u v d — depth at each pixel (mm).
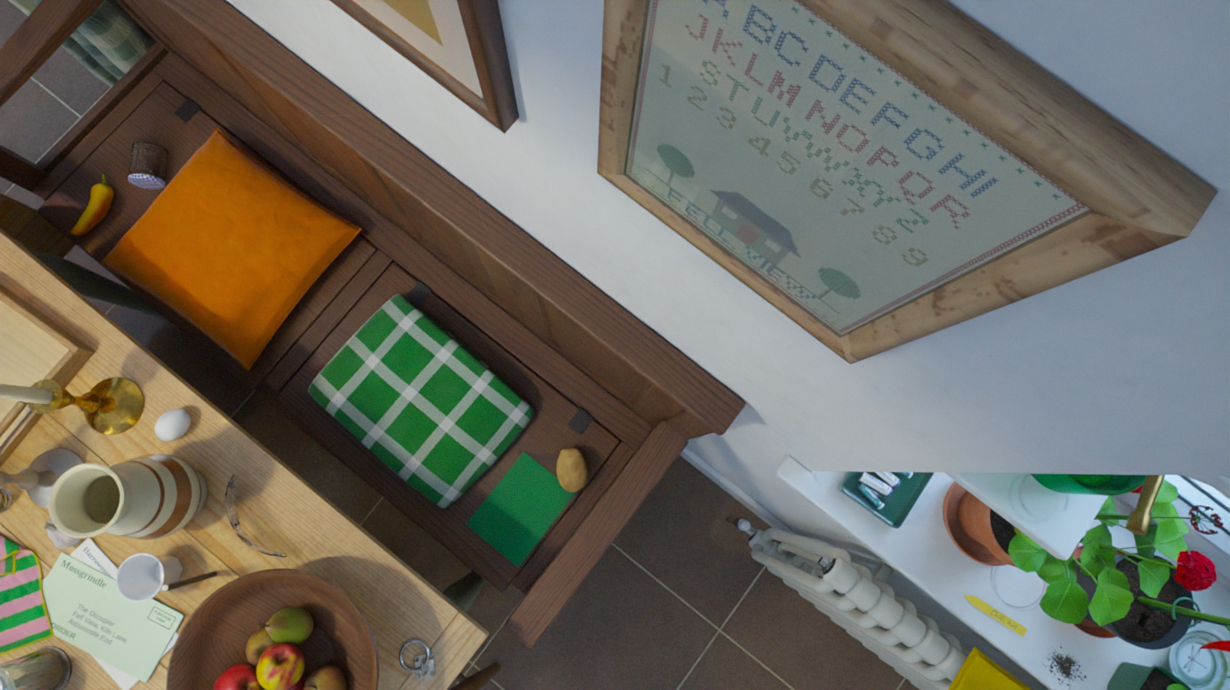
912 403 586
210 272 1434
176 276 1439
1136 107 239
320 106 1014
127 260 1456
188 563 1165
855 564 1302
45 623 1135
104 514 1069
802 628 1901
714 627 1895
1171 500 810
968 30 250
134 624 1141
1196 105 225
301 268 1467
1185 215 241
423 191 999
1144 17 214
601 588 1901
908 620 1200
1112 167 243
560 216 820
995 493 676
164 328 1974
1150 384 358
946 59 248
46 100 2069
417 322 1456
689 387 967
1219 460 373
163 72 1618
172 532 1099
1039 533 671
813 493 1066
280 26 954
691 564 1919
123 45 1609
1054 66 247
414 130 942
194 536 1172
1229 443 356
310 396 1511
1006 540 957
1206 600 1060
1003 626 1044
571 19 436
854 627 1381
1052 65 247
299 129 1319
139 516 1016
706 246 544
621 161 520
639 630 1887
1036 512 674
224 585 1066
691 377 969
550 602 1239
